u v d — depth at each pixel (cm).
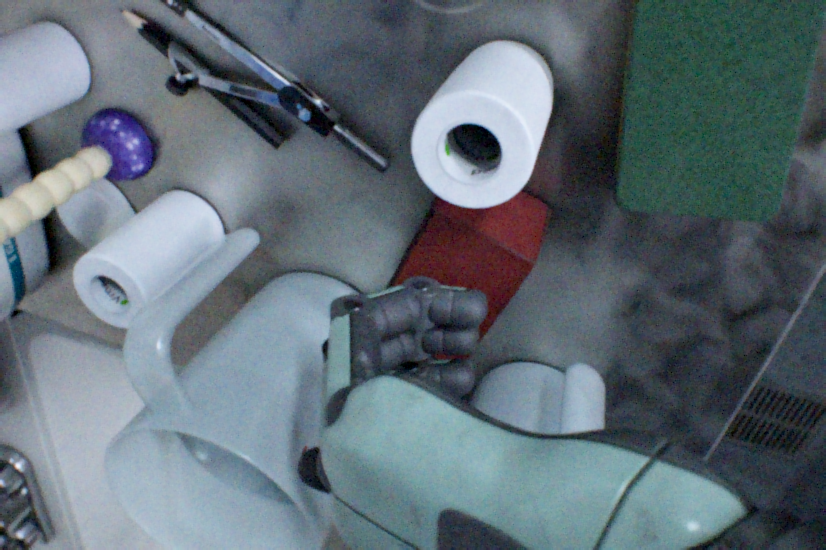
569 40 27.4
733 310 32.0
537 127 23.5
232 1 30.5
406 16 28.8
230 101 32.5
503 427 16.0
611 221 31.3
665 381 35.3
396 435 16.1
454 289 23.3
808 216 28.5
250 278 39.5
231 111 32.8
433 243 28.5
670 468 13.7
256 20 30.7
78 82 34.1
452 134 25.1
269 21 30.6
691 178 25.9
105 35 33.3
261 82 32.4
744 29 22.5
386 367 23.7
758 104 23.7
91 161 33.9
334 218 35.5
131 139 35.1
